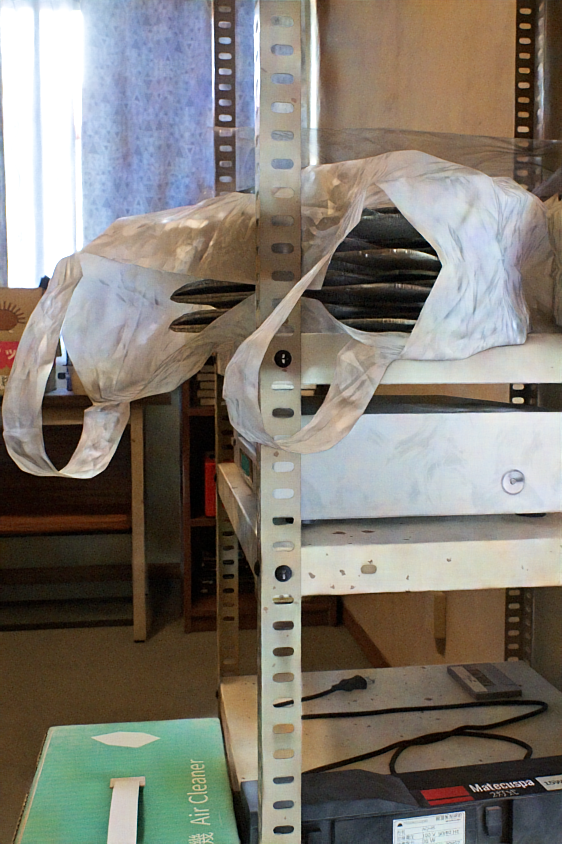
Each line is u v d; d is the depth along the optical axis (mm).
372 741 984
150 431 3044
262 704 642
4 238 2796
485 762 932
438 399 966
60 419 2316
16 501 2797
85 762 831
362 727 1021
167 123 2819
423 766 923
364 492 715
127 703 1971
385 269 748
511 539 665
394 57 1948
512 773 810
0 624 2492
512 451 732
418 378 643
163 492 3067
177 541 3087
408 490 721
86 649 2340
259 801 666
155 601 2803
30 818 730
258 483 646
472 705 1079
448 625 1626
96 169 2824
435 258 677
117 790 748
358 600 2377
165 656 2283
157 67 2828
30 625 2504
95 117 2805
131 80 2796
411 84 1820
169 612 2681
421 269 748
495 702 1084
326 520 745
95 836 704
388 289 648
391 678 1178
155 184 2866
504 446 730
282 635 640
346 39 2440
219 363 1092
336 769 917
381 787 755
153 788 781
